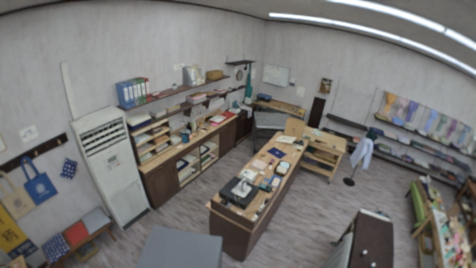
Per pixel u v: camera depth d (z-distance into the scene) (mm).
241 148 4654
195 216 2851
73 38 1413
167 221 2702
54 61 1325
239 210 1979
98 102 1951
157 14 2187
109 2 1573
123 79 2153
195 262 1057
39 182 1407
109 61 1897
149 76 2489
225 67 3984
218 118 3959
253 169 2605
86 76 1711
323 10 2138
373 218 1885
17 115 1112
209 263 1061
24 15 843
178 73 2941
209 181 3587
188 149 3085
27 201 1259
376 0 1073
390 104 3648
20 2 663
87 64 1671
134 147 2332
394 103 3803
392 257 1376
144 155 2607
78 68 1594
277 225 2785
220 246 1180
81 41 1506
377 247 1525
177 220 2744
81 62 1600
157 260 1028
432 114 3246
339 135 4769
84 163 1907
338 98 4627
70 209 1870
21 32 892
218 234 2173
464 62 1517
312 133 3757
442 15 680
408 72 3316
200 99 3276
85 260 1797
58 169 1662
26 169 1286
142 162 2519
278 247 2438
